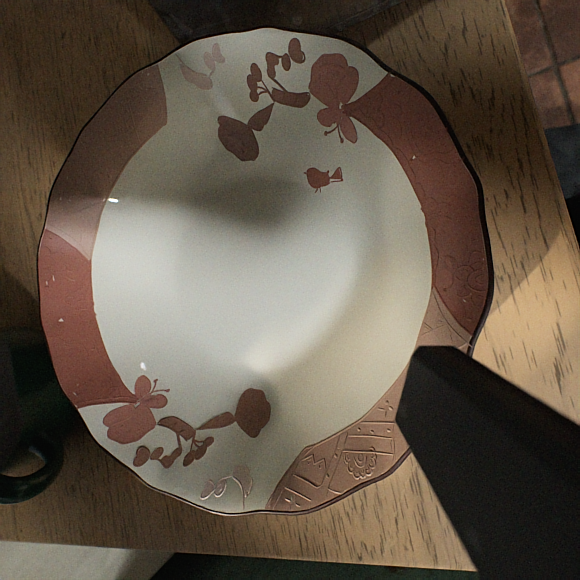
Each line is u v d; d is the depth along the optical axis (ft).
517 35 2.984
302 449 0.430
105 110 0.493
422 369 0.219
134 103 0.493
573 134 2.370
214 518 0.608
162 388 0.542
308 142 0.483
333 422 0.431
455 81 0.486
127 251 0.583
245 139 0.520
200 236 0.585
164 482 0.448
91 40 0.735
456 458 0.185
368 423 0.393
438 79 0.494
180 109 0.500
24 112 0.806
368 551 0.515
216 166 0.554
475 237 0.327
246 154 0.534
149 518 0.657
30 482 0.525
